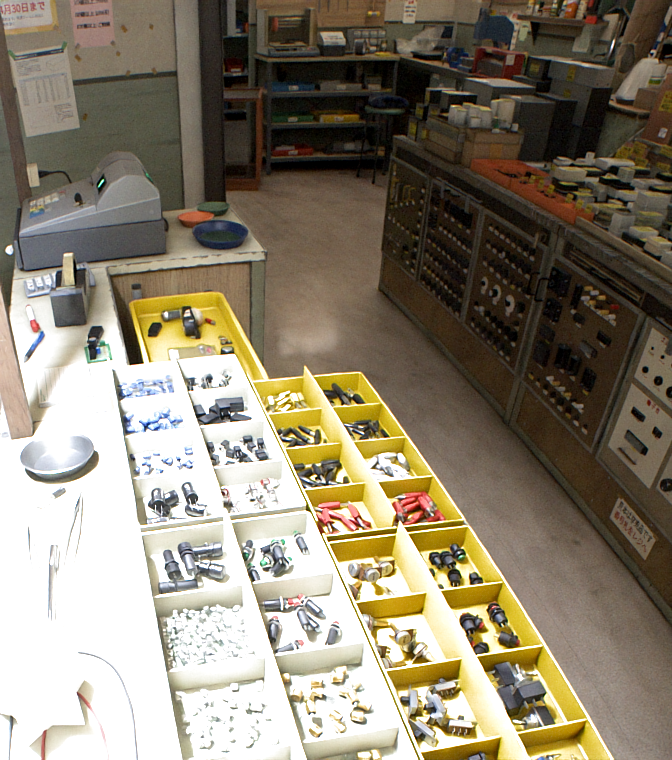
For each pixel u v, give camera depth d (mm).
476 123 2242
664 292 1530
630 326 1674
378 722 631
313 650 650
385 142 4710
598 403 1888
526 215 1998
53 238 1507
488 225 2193
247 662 648
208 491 851
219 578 750
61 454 1021
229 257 1577
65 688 662
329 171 5018
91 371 1194
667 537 1714
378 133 4470
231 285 1645
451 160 2353
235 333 1476
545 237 1944
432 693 711
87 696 733
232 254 1572
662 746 1549
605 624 1803
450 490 2196
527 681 668
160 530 764
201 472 842
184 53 2169
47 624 666
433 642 754
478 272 2357
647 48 2633
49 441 1022
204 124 2356
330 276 3428
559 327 1981
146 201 1481
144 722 709
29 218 1534
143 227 1521
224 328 1542
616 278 1701
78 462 1005
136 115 2340
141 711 718
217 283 1636
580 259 1803
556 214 1900
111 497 950
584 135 2300
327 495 899
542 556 1983
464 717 690
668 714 1605
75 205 1498
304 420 1028
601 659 1726
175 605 716
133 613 806
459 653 702
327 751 602
